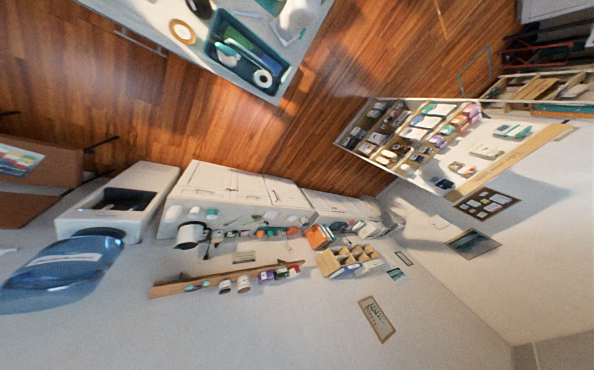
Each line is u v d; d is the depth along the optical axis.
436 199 2.822
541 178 2.018
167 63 1.084
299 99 1.565
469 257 2.292
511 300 1.917
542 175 2.019
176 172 1.502
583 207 1.744
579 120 1.932
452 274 2.377
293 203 1.638
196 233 1.097
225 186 1.345
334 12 1.204
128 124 1.237
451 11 1.492
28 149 0.859
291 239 1.815
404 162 1.264
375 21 1.336
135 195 1.104
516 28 1.877
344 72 1.536
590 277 1.603
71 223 0.786
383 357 1.116
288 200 1.649
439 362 1.266
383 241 2.876
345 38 1.345
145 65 1.055
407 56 1.647
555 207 1.878
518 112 2.358
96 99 1.085
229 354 0.808
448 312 1.877
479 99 2.426
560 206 1.854
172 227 1.125
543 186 1.988
